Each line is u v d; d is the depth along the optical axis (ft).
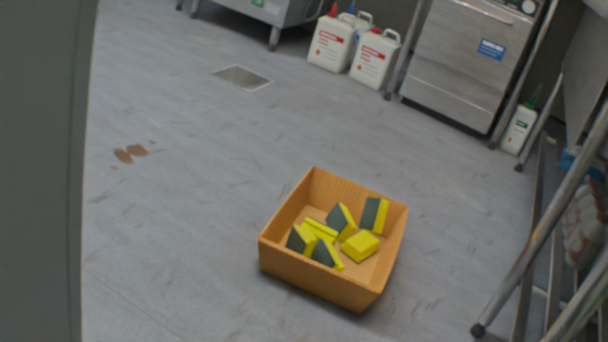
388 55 8.246
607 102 3.050
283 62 8.521
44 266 1.215
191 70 7.238
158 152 5.233
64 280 1.320
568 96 4.571
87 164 4.721
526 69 7.124
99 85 6.129
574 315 1.975
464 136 7.964
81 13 0.974
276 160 5.741
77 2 0.940
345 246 4.607
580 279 3.947
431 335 4.040
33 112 0.970
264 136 6.140
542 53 8.679
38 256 1.177
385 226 5.004
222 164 5.373
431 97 8.030
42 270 1.213
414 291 4.463
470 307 4.464
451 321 4.243
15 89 0.899
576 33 6.043
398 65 8.015
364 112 7.621
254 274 4.121
